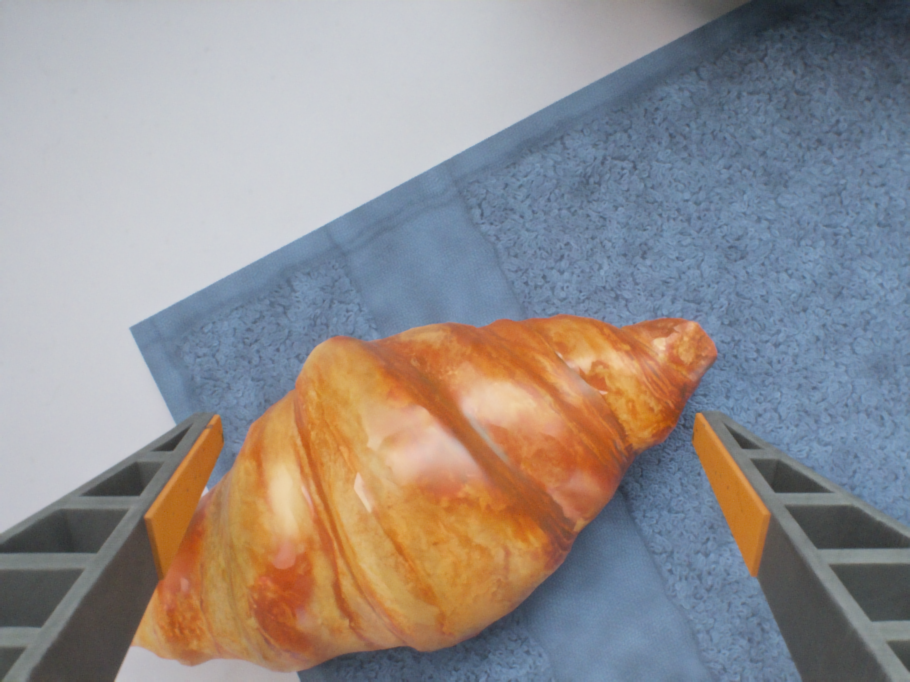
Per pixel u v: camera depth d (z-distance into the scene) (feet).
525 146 0.567
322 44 0.593
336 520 0.434
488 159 0.568
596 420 0.462
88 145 0.596
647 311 0.556
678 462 0.549
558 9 0.587
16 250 0.594
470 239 0.565
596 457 0.453
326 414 0.444
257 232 0.586
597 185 0.563
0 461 0.584
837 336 0.549
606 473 0.460
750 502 0.402
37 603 0.348
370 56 0.591
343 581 0.448
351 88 0.590
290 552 0.446
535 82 0.584
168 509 0.403
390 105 0.588
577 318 0.496
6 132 0.600
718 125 0.562
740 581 0.542
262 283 0.570
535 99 0.583
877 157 0.556
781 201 0.557
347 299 0.566
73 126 0.598
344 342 0.473
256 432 0.487
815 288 0.552
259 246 0.585
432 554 0.418
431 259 0.565
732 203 0.558
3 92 0.602
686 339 0.477
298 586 0.447
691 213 0.559
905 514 0.540
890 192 0.554
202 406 0.566
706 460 0.473
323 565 0.448
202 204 0.589
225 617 0.466
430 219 0.567
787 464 0.429
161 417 0.581
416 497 0.414
